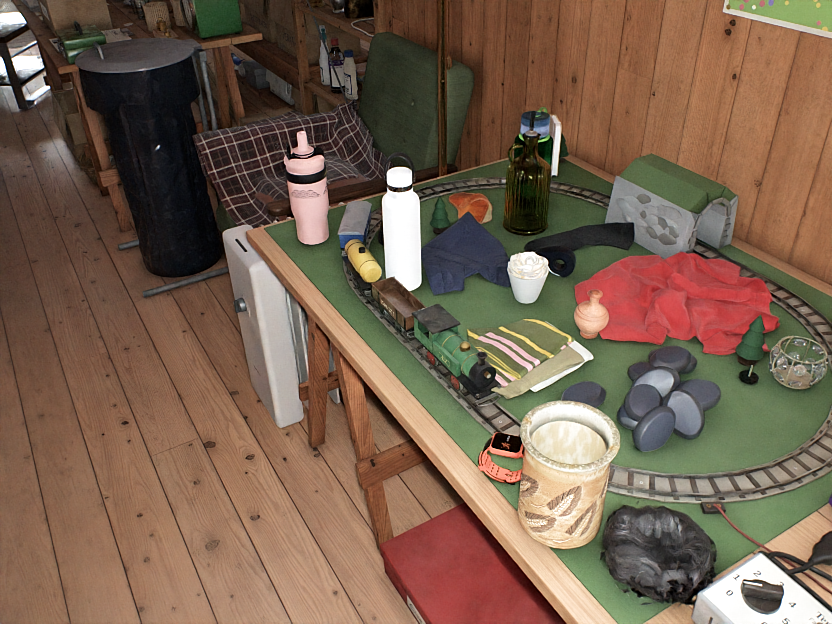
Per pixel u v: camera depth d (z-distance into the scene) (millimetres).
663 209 1552
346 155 2683
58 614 1730
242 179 2530
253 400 2326
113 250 3130
